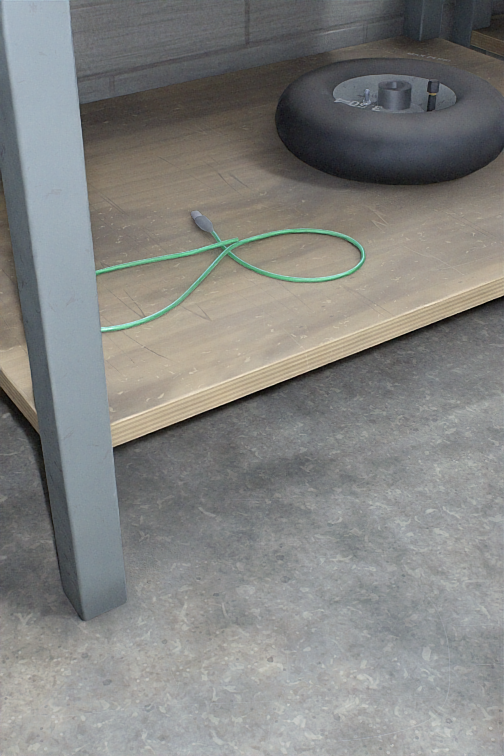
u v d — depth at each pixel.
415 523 0.903
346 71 1.146
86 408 0.703
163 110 1.234
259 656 0.782
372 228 0.977
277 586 0.841
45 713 0.739
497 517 0.910
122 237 0.961
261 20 1.360
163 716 0.737
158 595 0.833
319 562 0.864
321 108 1.048
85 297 0.657
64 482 0.727
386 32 1.490
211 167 1.095
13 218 0.632
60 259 0.633
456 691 0.756
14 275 0.901
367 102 1.121
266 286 0.886
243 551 0.874
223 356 0.796
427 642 0.793
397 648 0.788
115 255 0.931
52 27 0.558
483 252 0.938
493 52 1.488
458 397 1.059
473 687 0.759
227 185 1.057
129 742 0.719
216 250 0.940
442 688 0.758
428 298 0.870
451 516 0.911
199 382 0.767
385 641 0.794
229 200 1.028
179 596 0.832
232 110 1.235
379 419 1.027
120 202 1.023
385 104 1.095
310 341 0.814
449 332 1.162
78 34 1.225
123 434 0.737
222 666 0.774
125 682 0.761
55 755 0.710
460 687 0.758
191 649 0.787
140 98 1.268
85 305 0.660
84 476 0.732
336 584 0.843
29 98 0.571
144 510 0.916
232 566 0.860
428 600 0.829
